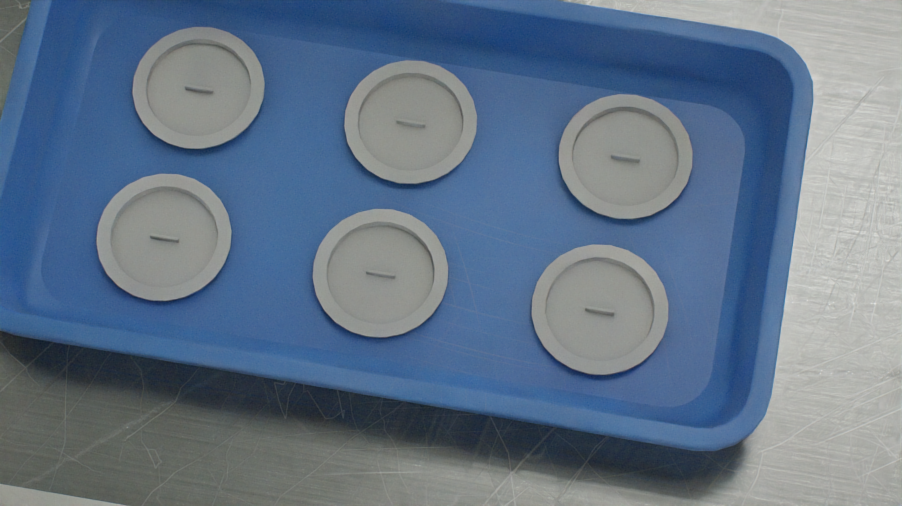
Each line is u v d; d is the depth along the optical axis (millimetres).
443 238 841
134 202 847
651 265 837
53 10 848
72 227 845
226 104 858
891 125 857
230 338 830
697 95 856
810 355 830
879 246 842
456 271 837
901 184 849
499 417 797
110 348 804
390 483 817
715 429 791
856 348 830
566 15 840
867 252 841
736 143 851
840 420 822
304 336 831
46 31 844
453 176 849
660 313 827
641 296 832
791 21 871
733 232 840
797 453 818
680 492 815
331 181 849
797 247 842
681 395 821
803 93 829
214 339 829
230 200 847
